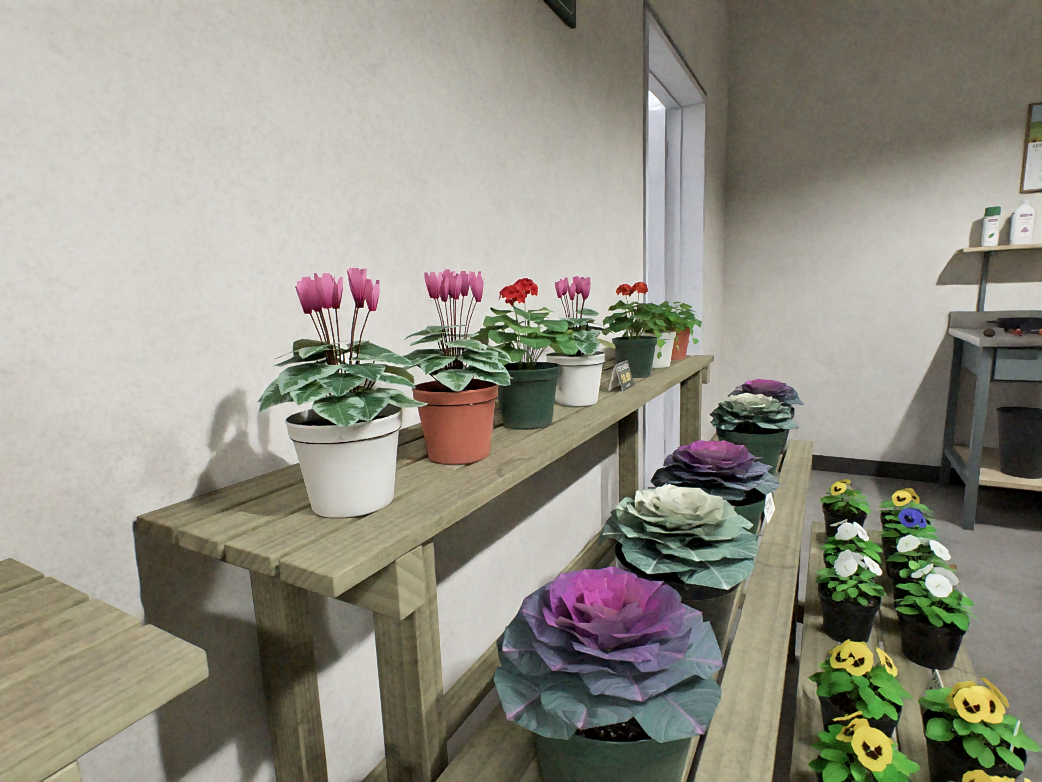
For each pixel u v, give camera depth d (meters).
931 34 2.879
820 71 3.139
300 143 0.727
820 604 1.275
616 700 0.419
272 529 0.520
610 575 0.524
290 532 0.512
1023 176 2.784
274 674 0.683
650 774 0.436
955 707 0.761
